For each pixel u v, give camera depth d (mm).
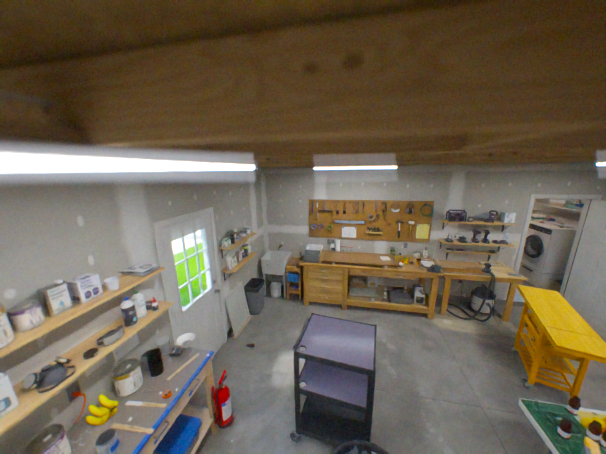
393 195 4278
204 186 2881
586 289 3723
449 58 369
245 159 1366
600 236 3541
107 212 1741
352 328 2213
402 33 374
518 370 2945
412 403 2549
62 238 1474
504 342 3418
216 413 2171
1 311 1104
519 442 2174
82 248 1586
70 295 1413
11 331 1149
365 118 414
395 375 2897
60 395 1493
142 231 2041
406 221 4317
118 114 513
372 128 416
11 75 546
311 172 4484
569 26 332
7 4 343
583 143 836
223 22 391
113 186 1778
